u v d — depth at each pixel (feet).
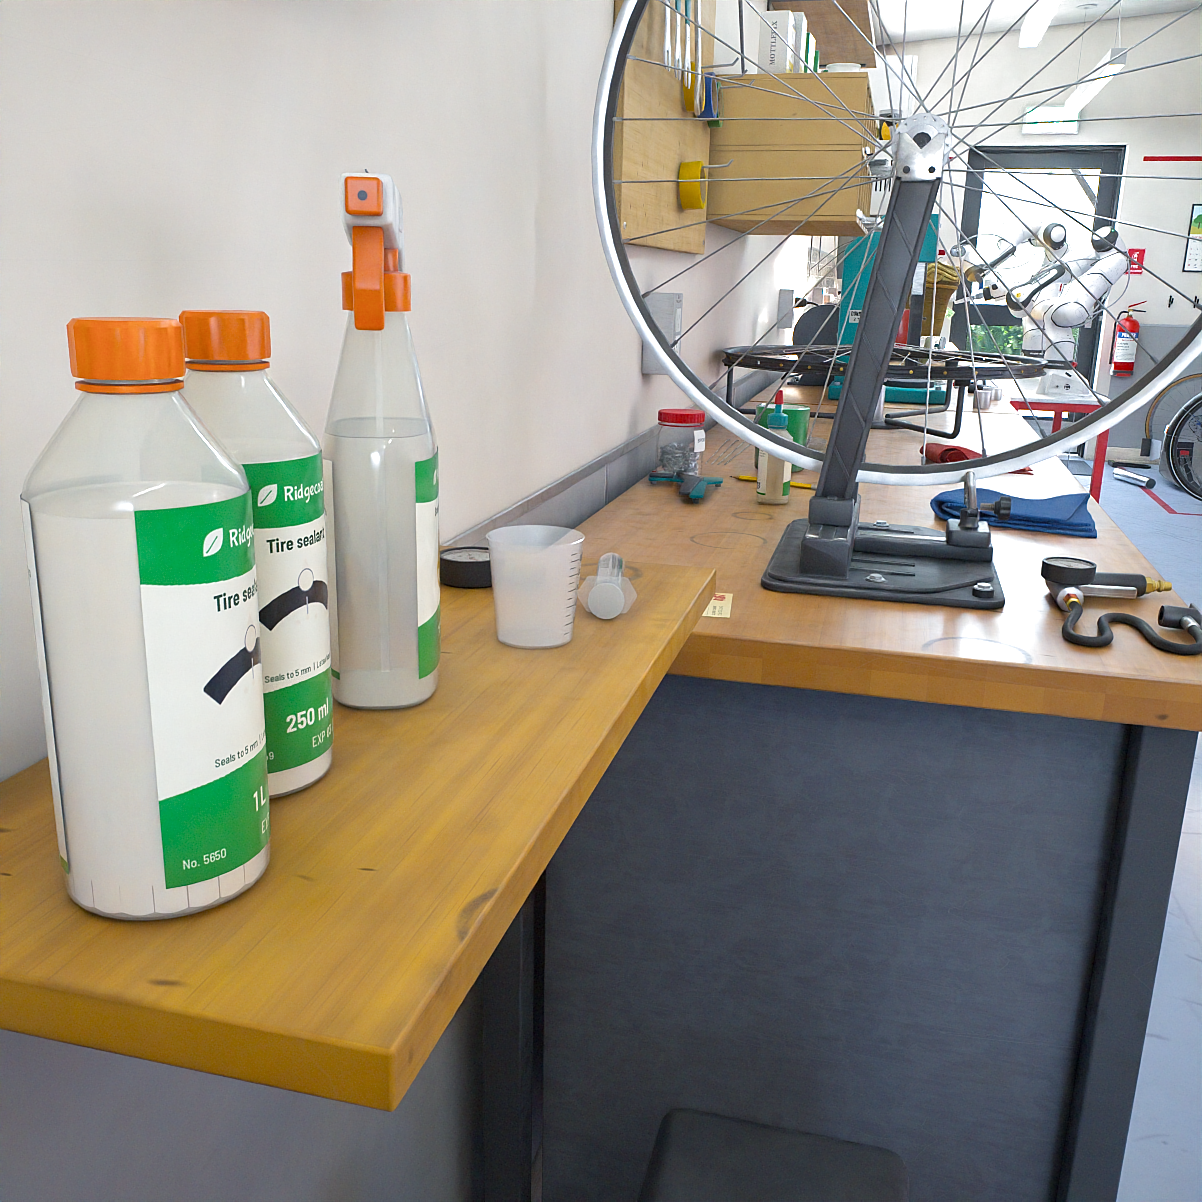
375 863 1.438
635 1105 3.758
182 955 1.236
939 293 16.487
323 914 1.321
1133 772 2.972
